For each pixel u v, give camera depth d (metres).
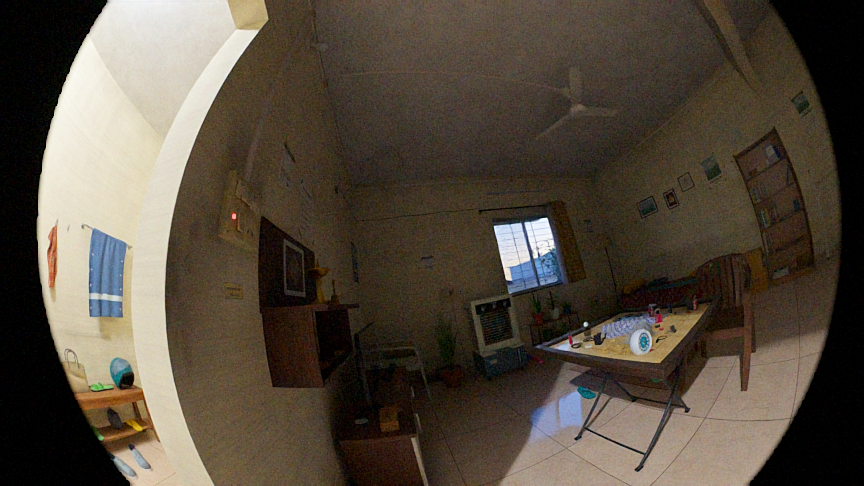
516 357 2.340
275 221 0.747
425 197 3.328
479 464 0.901
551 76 1.793
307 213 1.130
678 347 0.480
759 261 0.930
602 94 1.999
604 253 3.623
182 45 0.611
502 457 0.925
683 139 2.077
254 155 0.577
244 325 0.453
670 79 1.568
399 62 1.526
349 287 2.044
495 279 3.116
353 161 2.677
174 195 0.264
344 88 1.647
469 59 1.588
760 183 0.889
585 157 3.428
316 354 0.555
